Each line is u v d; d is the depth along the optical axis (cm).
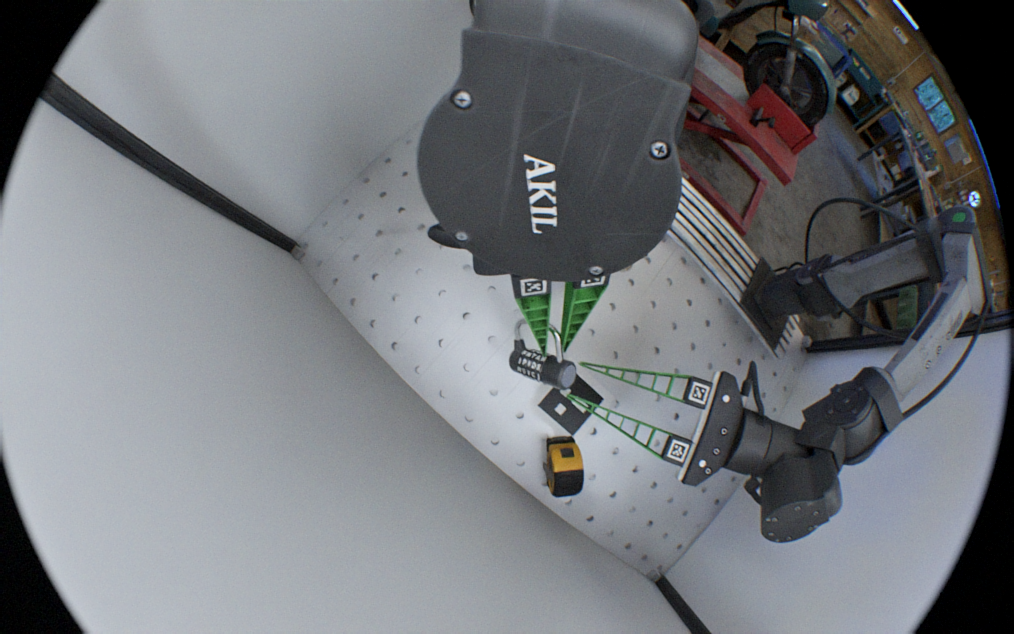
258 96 22.0
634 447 43.1
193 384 10.2
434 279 46.0
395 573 11.9
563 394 44.1
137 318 8.3
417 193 47.7
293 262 43.1
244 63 17.0
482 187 6.2
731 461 19.8
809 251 126.6
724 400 21.9
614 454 43.3
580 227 6.5
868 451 10.5
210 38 11.0
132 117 9.1
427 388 44.2
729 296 44.8
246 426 12.0
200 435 8.8
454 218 7.2
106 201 7.4
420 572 13.2
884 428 10.1
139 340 7.9
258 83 20.6
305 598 7.0
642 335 45.1
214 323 15.1
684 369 44.4
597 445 43.2
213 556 5.3
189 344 11.6
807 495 12.1
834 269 24.8
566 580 23.1
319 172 40.4
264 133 26.8
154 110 11.2
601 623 18.2
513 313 46.7
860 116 137.0
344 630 6.8
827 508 10.6
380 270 46.2
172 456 6.6
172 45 7.7
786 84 56.7
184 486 6.3
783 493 14.0
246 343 17.3
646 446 25.2
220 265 20.6
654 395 44.0
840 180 136.0
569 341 27.9
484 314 45.4
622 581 31.2
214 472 8.2
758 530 30.4
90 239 5.6
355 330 44.3
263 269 29.8
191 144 18.5
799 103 121.4
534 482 42.6
